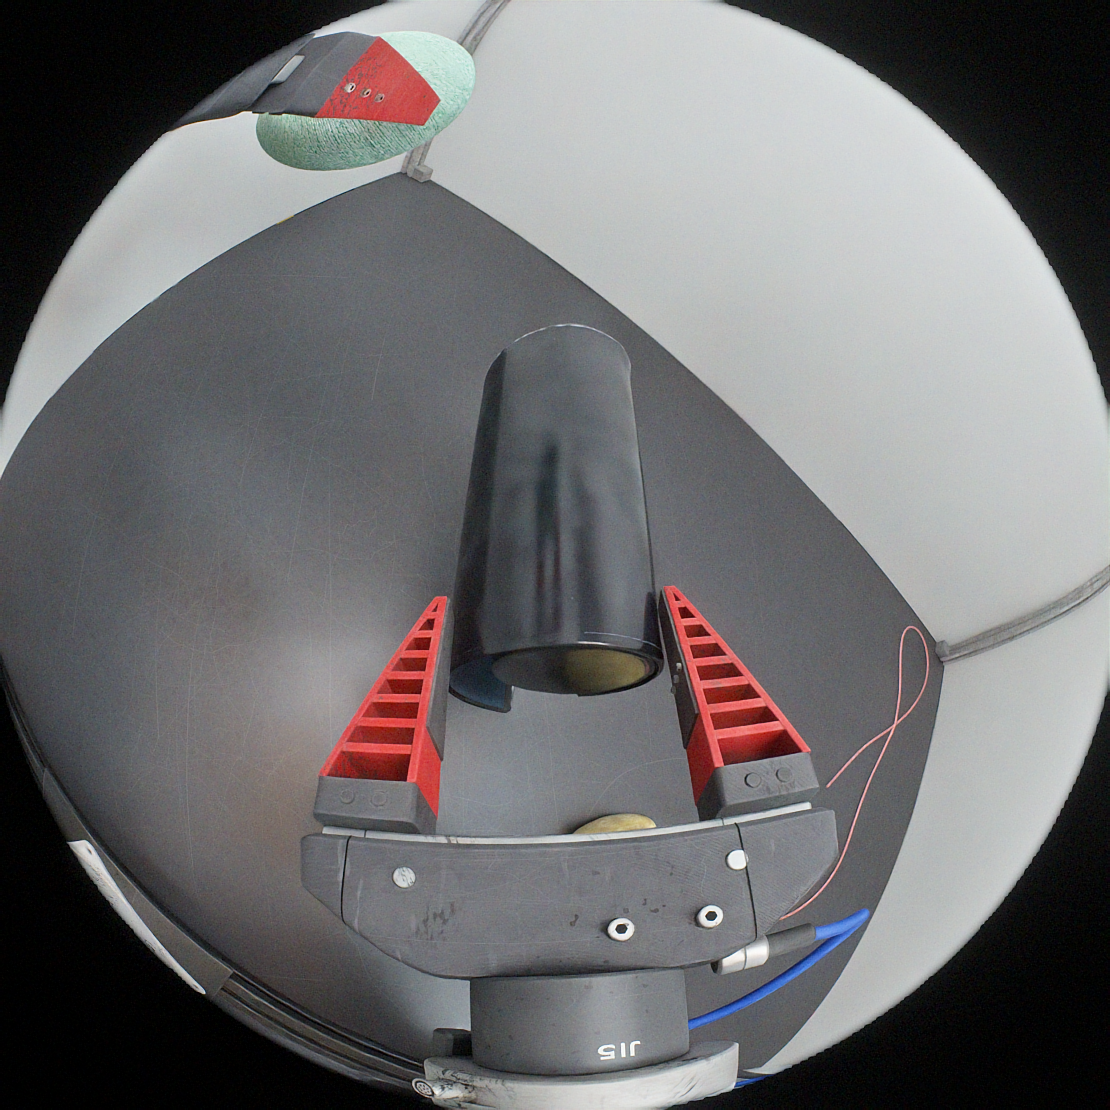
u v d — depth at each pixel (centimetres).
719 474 53.8
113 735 23.6
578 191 48.1
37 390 23.7
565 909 10.2
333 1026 20.4
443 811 31.9
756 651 47.5
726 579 49.0
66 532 25.8
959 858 37.0
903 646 58.9
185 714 26.9
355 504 37.1
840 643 53.2
